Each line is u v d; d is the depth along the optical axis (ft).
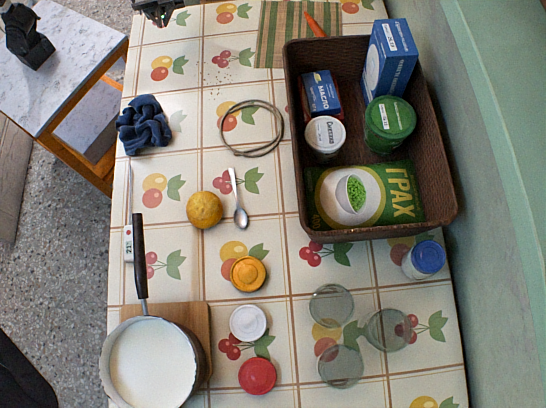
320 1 3.041
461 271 2.232
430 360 2.139
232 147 2.636
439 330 2.190
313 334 2.227
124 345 2.009
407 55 2.037
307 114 2.513
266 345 2.220
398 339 2.190
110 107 4.486
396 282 2.296
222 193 2.533
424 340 2.178
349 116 2.651
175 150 2.653
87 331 4.682
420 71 2.253
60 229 5.145
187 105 2.766
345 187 2.316
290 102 2.217
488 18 0.680
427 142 2.251
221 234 2.446
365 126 2.391
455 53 2.002
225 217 2.480
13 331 4.710
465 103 1.973
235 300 2.312
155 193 2.558
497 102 0.618
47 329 4.706
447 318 2.209
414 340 2.182
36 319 4.753
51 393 4.401
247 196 2.518
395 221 2.276
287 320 2.260
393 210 2.269
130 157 2.656
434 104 2.410
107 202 5.235
